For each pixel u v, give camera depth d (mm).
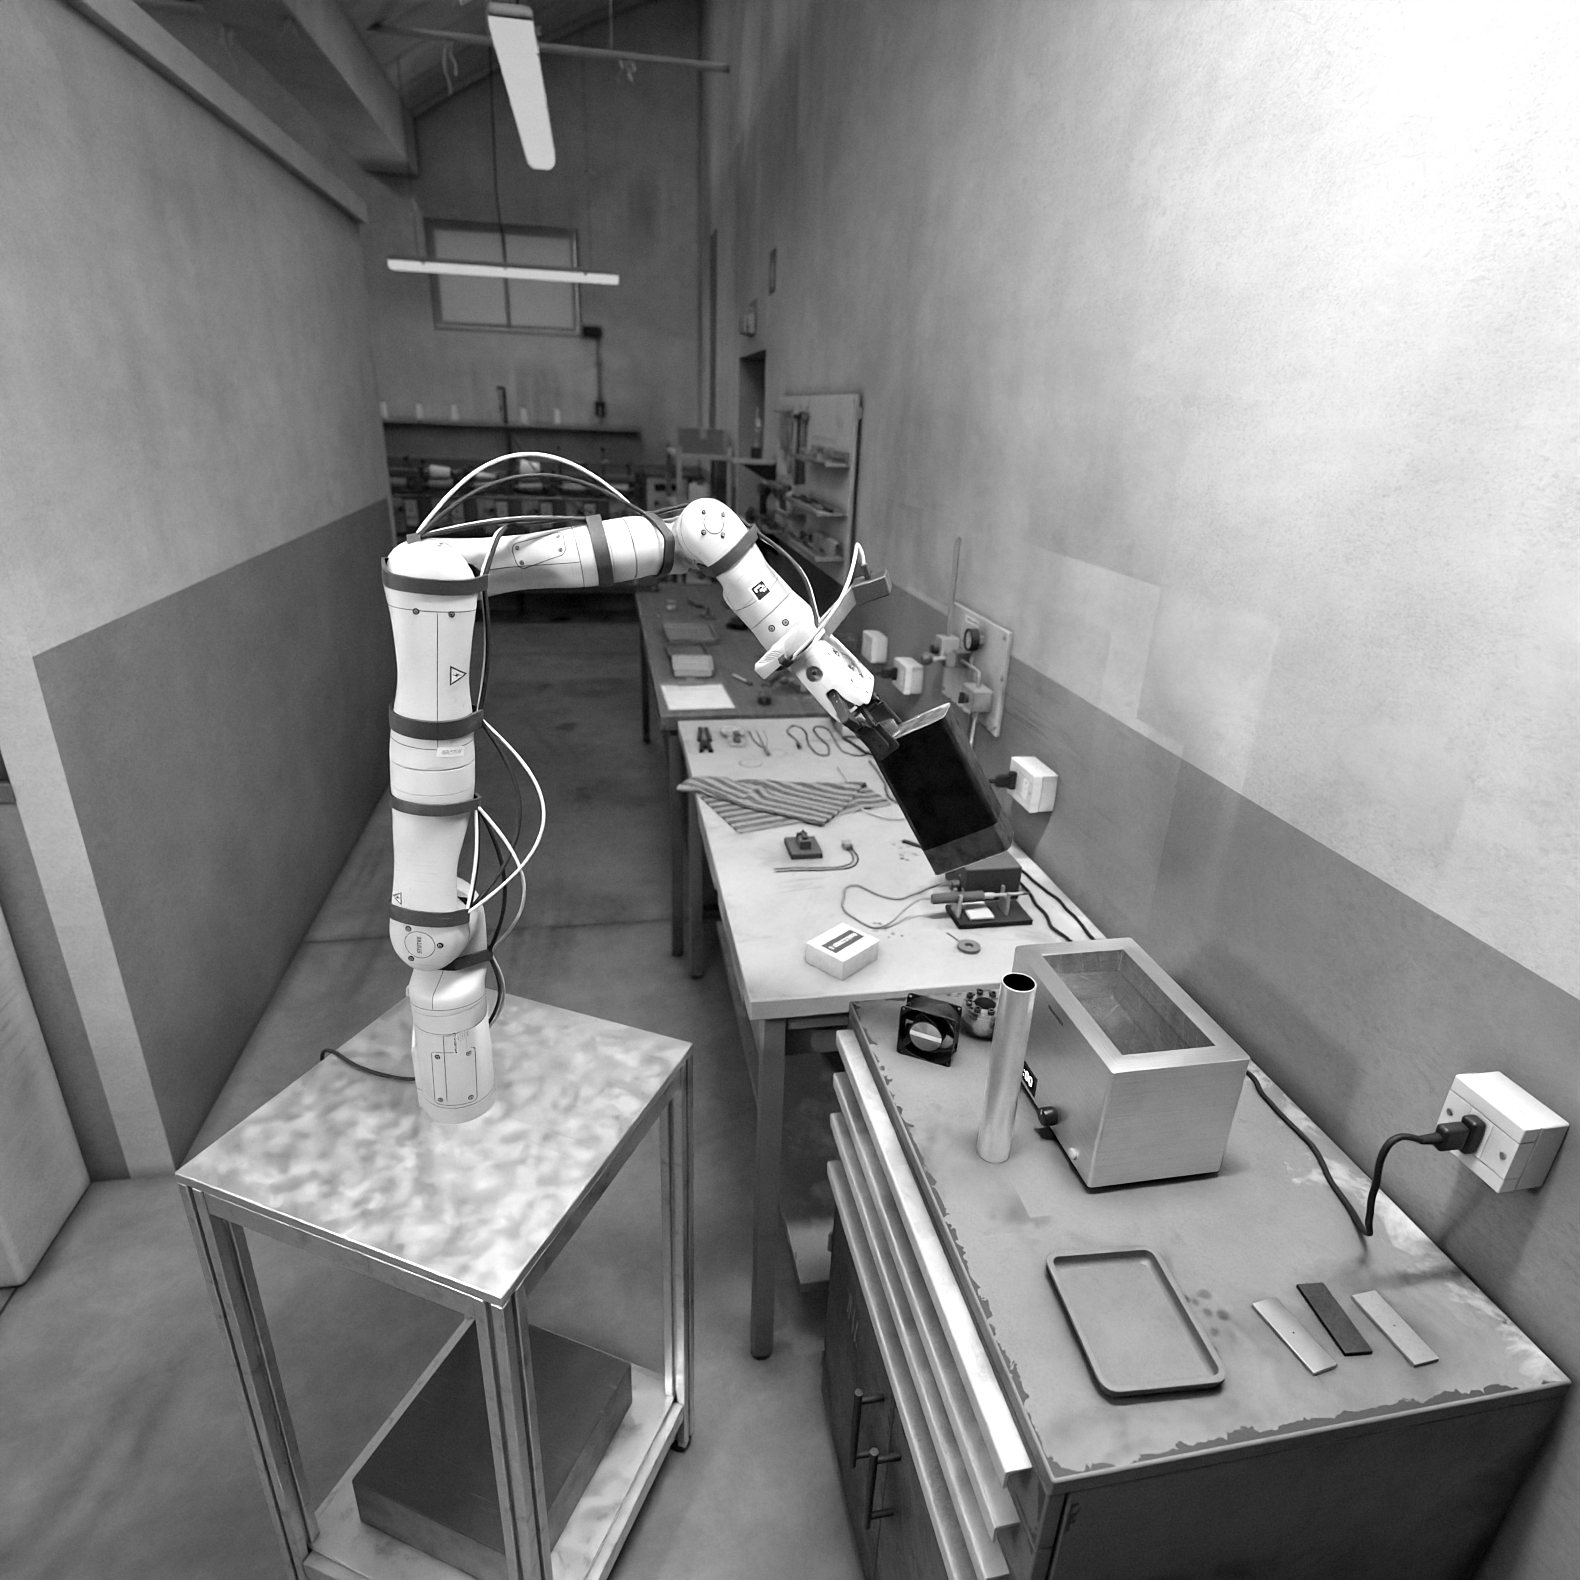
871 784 2450
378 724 4500
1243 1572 931
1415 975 1088
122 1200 2222
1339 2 1143
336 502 3931
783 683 3206
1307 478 1224
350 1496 1508
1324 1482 894
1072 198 1791
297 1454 1380
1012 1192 1108
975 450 2298
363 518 4368
